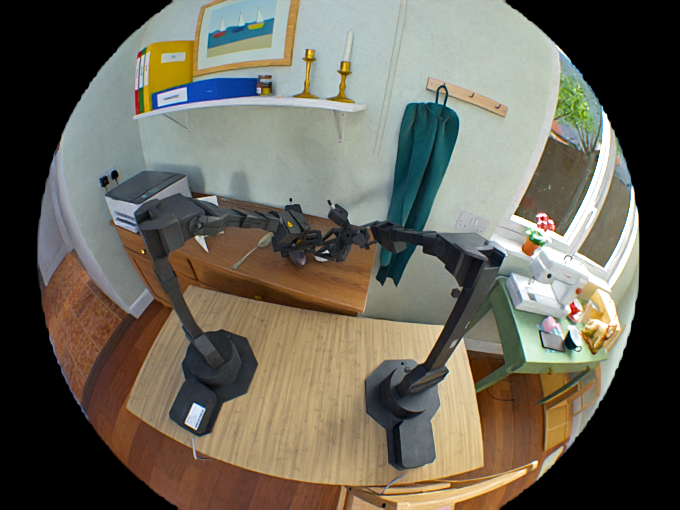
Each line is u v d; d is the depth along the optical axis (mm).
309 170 867
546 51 274
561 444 550
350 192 889
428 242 315
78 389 495
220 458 309
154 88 504
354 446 384
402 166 734
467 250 250
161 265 246
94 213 736
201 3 379
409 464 316
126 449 452
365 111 673
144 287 1248
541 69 355
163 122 827
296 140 796
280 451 355
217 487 562
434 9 370
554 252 647
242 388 447
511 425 897
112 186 824
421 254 993
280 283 662
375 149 753
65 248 1320
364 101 651
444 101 538
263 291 727
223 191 1035
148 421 309
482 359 1314
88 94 309
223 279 753
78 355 722
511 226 852
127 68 517
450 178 744
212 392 403
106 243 868
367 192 871
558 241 800
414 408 397
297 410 438
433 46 470
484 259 238
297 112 723
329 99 565
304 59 530
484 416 984
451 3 327
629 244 496
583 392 720
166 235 213
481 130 601
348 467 343
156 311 1271
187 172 1006
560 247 813
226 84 509
